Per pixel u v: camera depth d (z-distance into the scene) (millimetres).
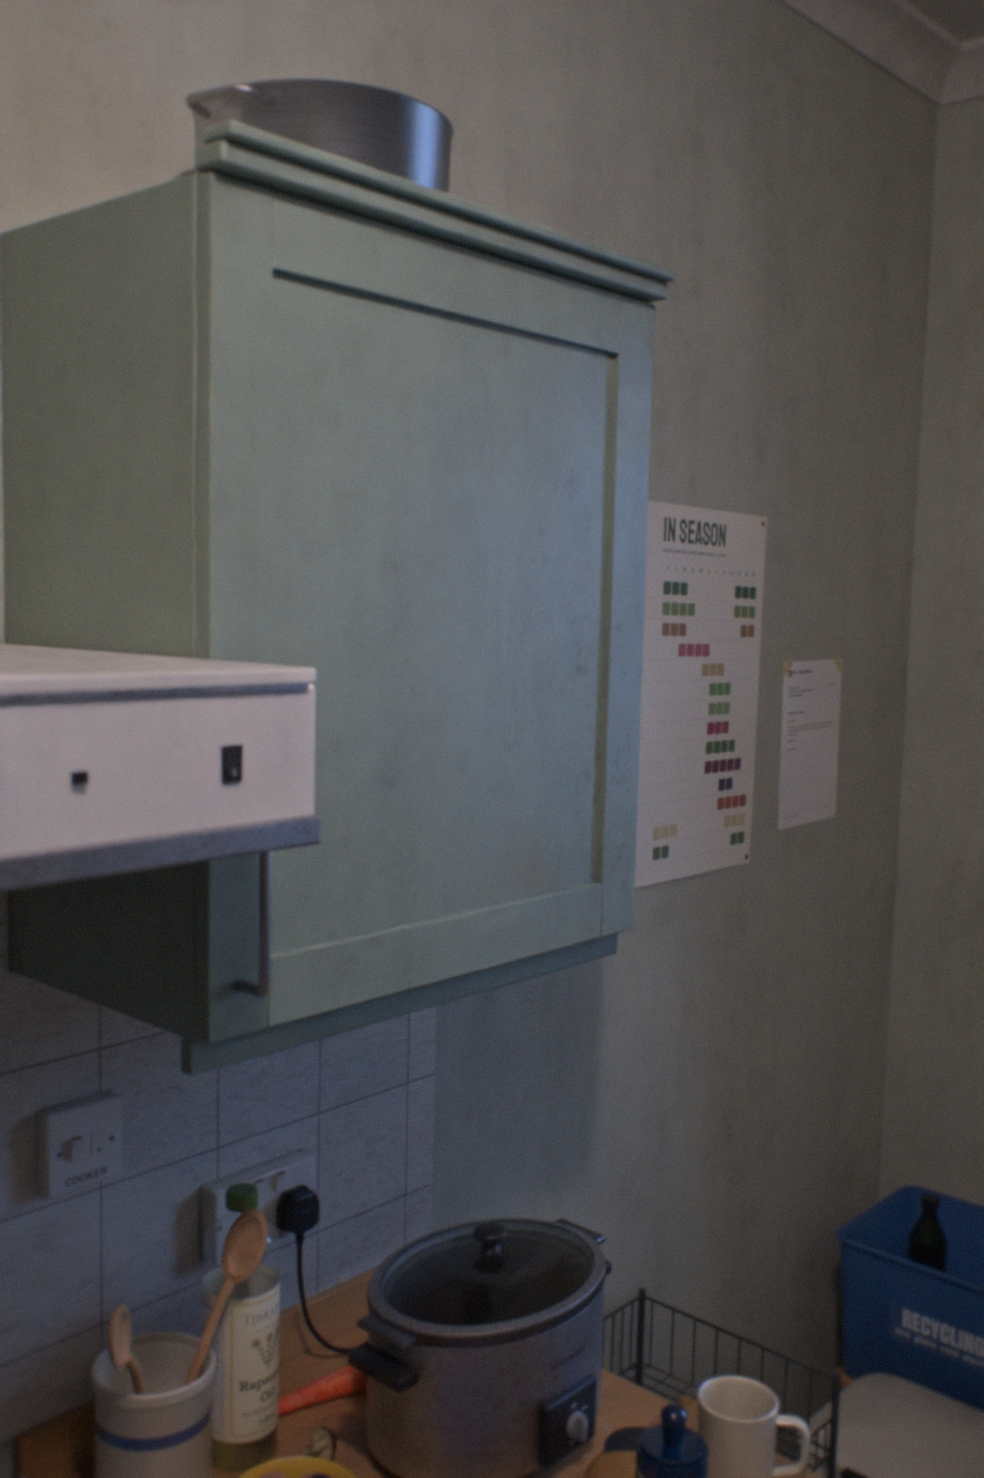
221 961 1143
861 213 2479
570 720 1475
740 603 2288
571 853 1496
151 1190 1495
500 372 1346
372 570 1243
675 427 2109
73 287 1205
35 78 1296
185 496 1115
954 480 2687
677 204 2064
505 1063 1936
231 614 1121
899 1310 2480
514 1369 1401
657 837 2164
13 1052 1357
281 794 998
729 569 2254
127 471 1167
